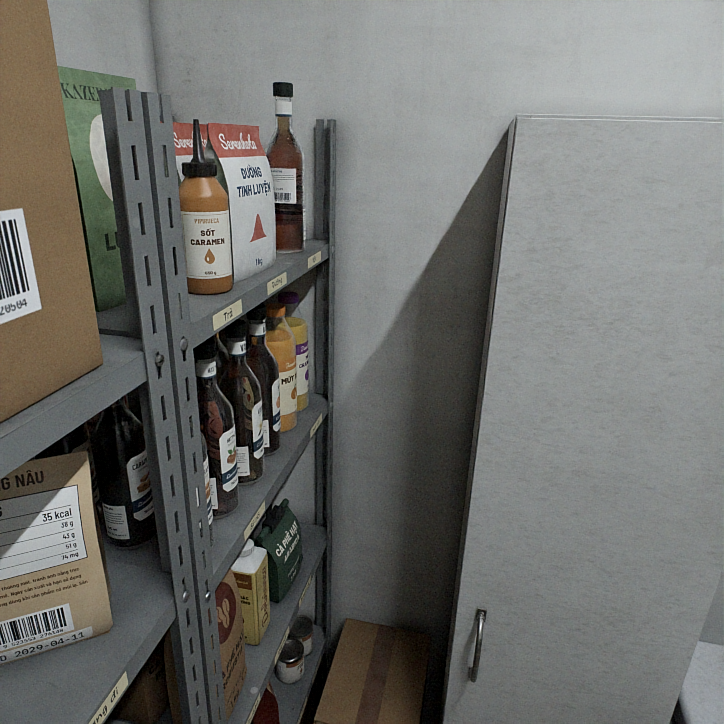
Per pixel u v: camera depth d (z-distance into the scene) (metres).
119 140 0.480
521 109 1.041
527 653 0.965
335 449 1.407
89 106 0.643
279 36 1.091
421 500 1.403
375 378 1.310
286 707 1.383
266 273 0.890
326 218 1.182
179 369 0.621
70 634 0.600
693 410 0.751
